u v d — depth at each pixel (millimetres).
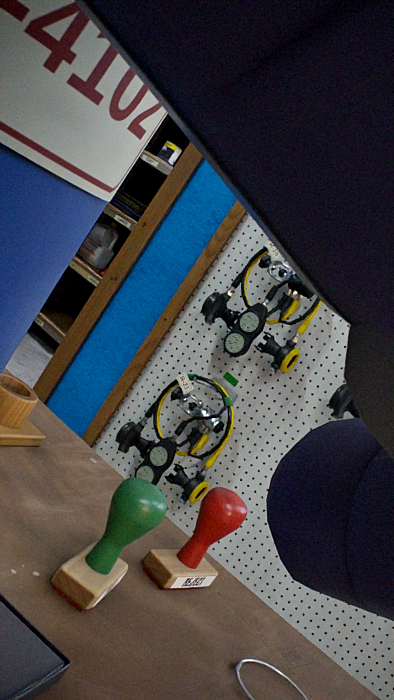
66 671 315
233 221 2080
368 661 1772
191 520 2026
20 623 308
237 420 2014
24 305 107
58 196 96
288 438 1948
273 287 1896
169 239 2176
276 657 449
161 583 441
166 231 2184
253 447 1984
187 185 2178
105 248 4335
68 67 84
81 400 2221
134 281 2204
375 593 61
